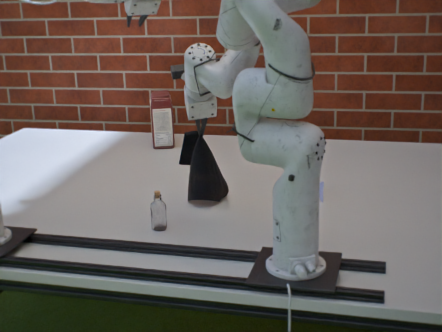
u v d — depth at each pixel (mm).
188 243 1570
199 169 1788
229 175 2062
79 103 2880
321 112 2656
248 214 1738
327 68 2598
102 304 2831
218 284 1347
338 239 1565
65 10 2767
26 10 2805
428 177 1985
